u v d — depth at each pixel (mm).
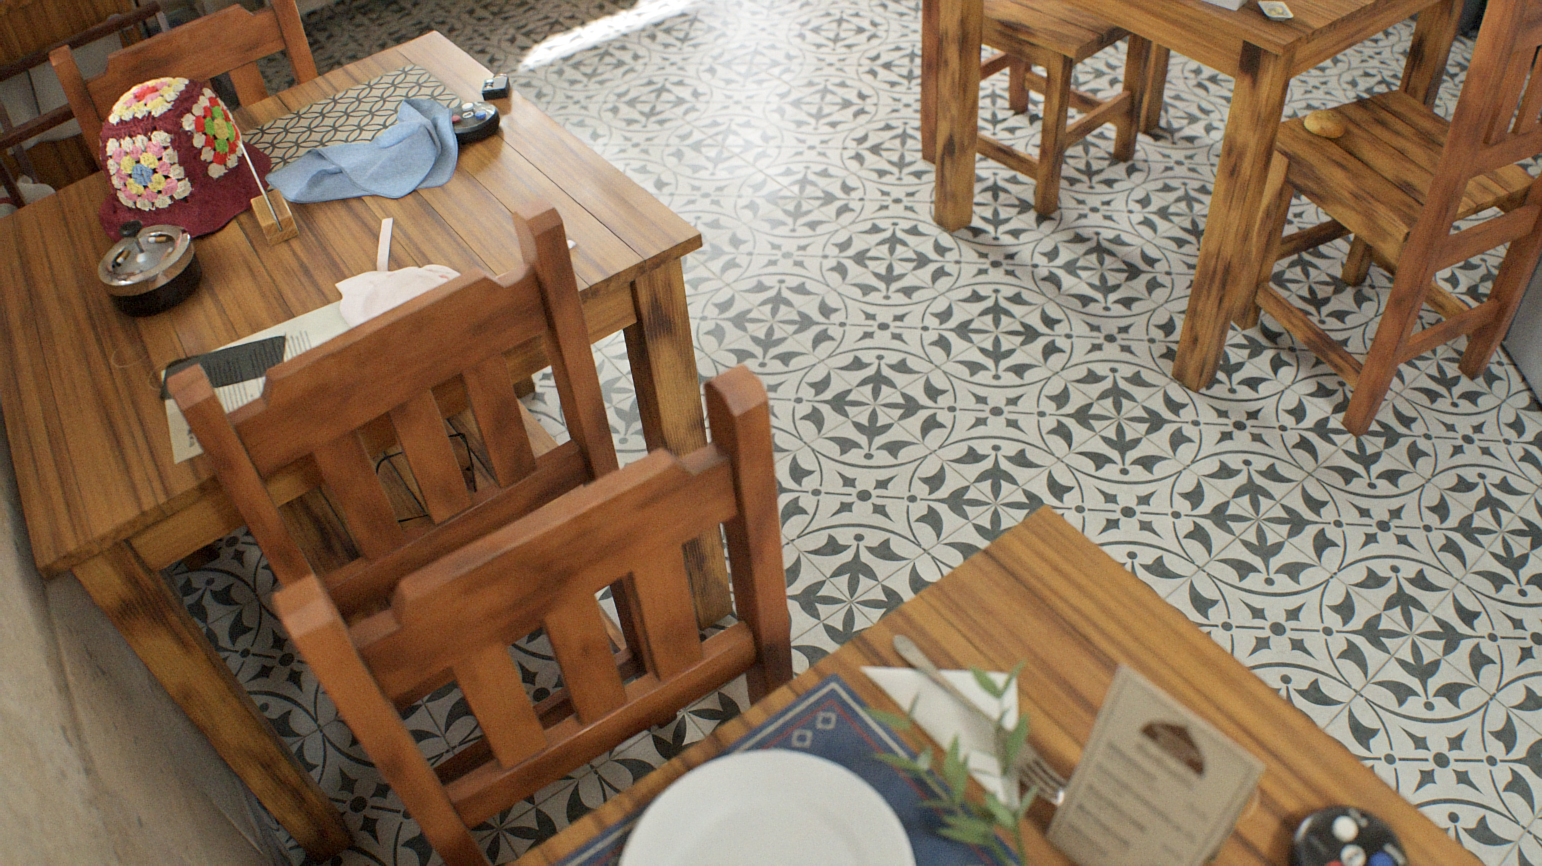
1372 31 1790
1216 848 700
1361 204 1781
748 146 2865
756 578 983
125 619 1108
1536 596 1695
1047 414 2096
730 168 2794
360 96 1623
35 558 999
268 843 1475
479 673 868
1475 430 1977
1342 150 1893
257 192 1427
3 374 1215
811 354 2266
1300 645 1684
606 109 3068
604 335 1334
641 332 1363
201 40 1612
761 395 850
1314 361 2146
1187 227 2493
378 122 1555
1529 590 1705
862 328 2312
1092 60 3099
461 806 952
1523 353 2047
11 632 875
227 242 1369
